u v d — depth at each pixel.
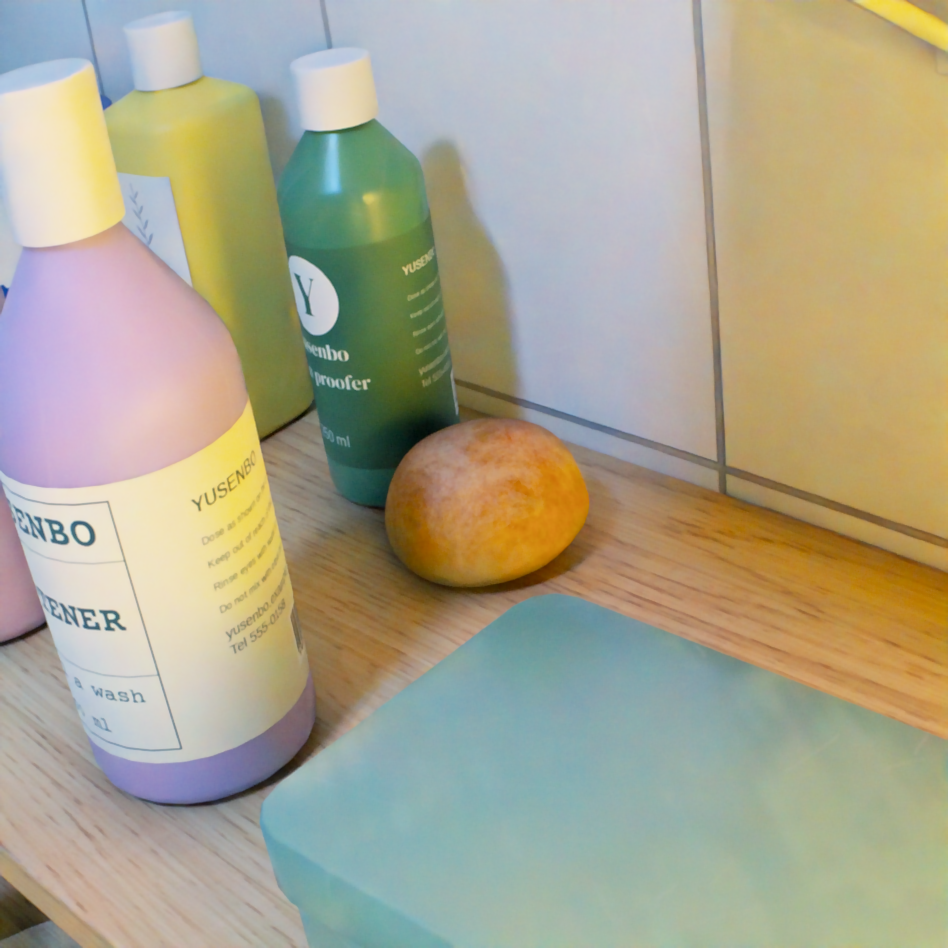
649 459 0.616
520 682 0.384
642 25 0.507
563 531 0.546
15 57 0.814
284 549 0.596
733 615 0.525
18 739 0.511
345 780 0.360
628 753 0.356
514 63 0.558
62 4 0.753
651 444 0.611
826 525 0.565
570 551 0.571
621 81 0.527
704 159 0.519
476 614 0.543
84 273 0.390
